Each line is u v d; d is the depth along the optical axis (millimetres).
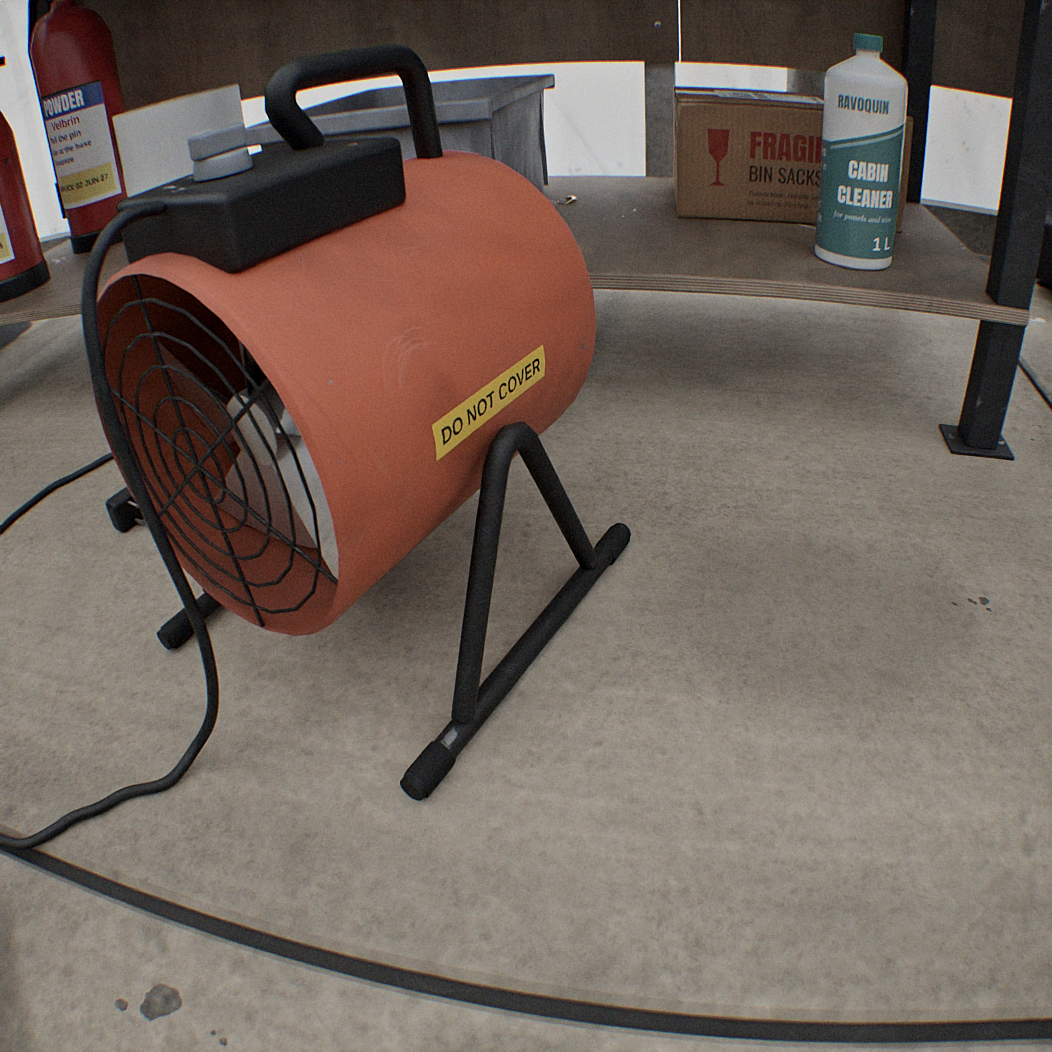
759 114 819
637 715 521
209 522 450
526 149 945
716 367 950
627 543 657
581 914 408
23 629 623
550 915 408
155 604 643
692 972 374
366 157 393
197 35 1114
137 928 398
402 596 635
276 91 377
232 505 525
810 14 947
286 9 1074
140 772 495
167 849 445
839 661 546
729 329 1050
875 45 621
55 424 976
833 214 724
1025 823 416
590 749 501
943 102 1243
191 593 427
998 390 720
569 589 598
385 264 401
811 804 452
